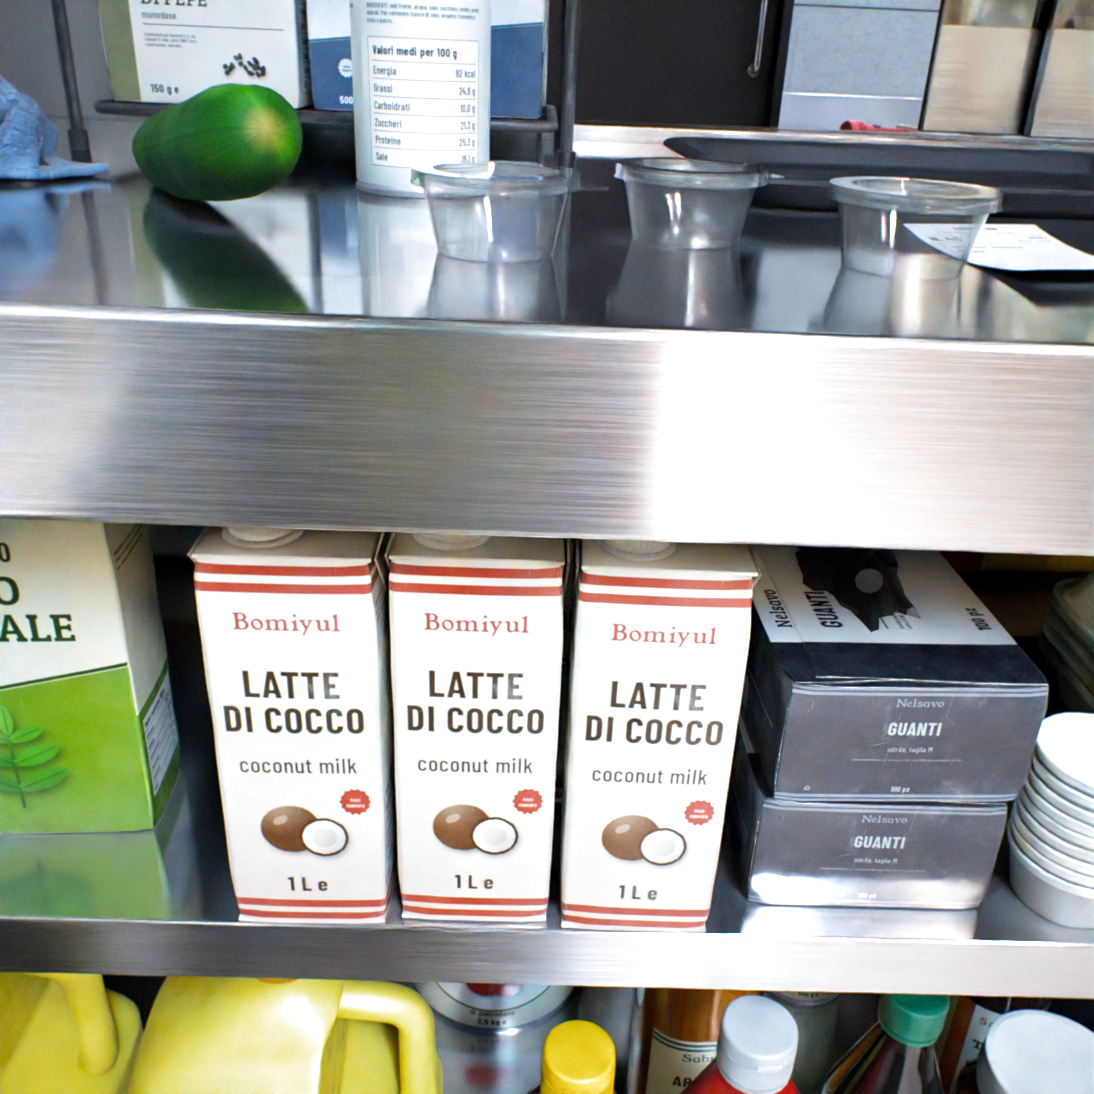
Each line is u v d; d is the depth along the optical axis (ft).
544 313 1.104
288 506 1.149
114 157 2.239
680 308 1.151
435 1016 2.939
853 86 7.890
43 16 3.028
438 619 1.364
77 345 1.068
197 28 2.330
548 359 1.077
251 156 1.364
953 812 1.579
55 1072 2.261
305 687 1.393
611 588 1.334
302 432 1.111
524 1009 2.883
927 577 1.789
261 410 1.099
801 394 1.095
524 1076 2.780
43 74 3.095
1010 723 1.513
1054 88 3.143
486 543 1.369
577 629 1.367
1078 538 1.172
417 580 1.340
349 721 1.421
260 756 1.443
